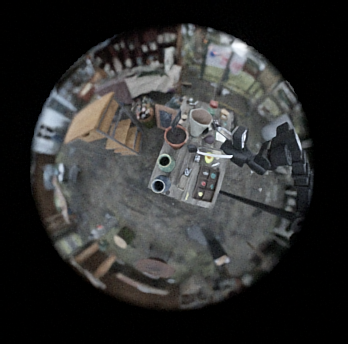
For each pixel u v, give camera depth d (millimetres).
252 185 1159
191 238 1128
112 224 1063
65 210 562
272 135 938
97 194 1330
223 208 1164
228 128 547
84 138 484
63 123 1555
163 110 951
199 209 1195
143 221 1218
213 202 492
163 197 1254
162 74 636
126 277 616
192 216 1188
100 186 1346
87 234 1201
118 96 1147
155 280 919
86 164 1451
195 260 1026
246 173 1201
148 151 1356
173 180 526
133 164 1347
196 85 1535
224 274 616
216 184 483
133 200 1273
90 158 1457
